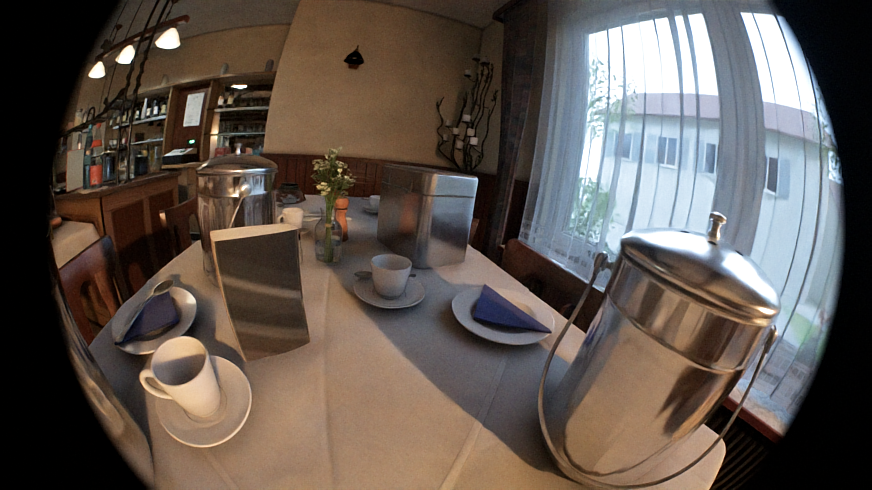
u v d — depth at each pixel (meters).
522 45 1.327
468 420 0.227
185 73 1.439
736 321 0.064
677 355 0.093
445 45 2.106
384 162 2.248
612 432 0.118
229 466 0.082
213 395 0.128
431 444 0.190
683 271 0.102
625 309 0.145
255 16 1.482
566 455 0.148
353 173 2.183
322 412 0.200
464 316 0.423
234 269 0.205
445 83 2.243
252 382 0.199
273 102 1.704
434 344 0.364
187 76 1.474
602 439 0.123
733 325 0.065
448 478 0.149
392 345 0.345
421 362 0.320
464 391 0.274
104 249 0.175
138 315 0.149
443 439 0.198
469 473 0.157
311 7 1.488
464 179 0.631
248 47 1.765
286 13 1.626
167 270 0.312
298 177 1.995
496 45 1.943
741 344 0.059
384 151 2.245
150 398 0.078
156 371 0.086
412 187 0.617
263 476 0.094
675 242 0.126
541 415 0.187
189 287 0.305
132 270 0.499
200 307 0.274
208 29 1.310
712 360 0.072
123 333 0.100
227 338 0.246
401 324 0.402
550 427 0.188
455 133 2.066
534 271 0.722
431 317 0.436
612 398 0.129
